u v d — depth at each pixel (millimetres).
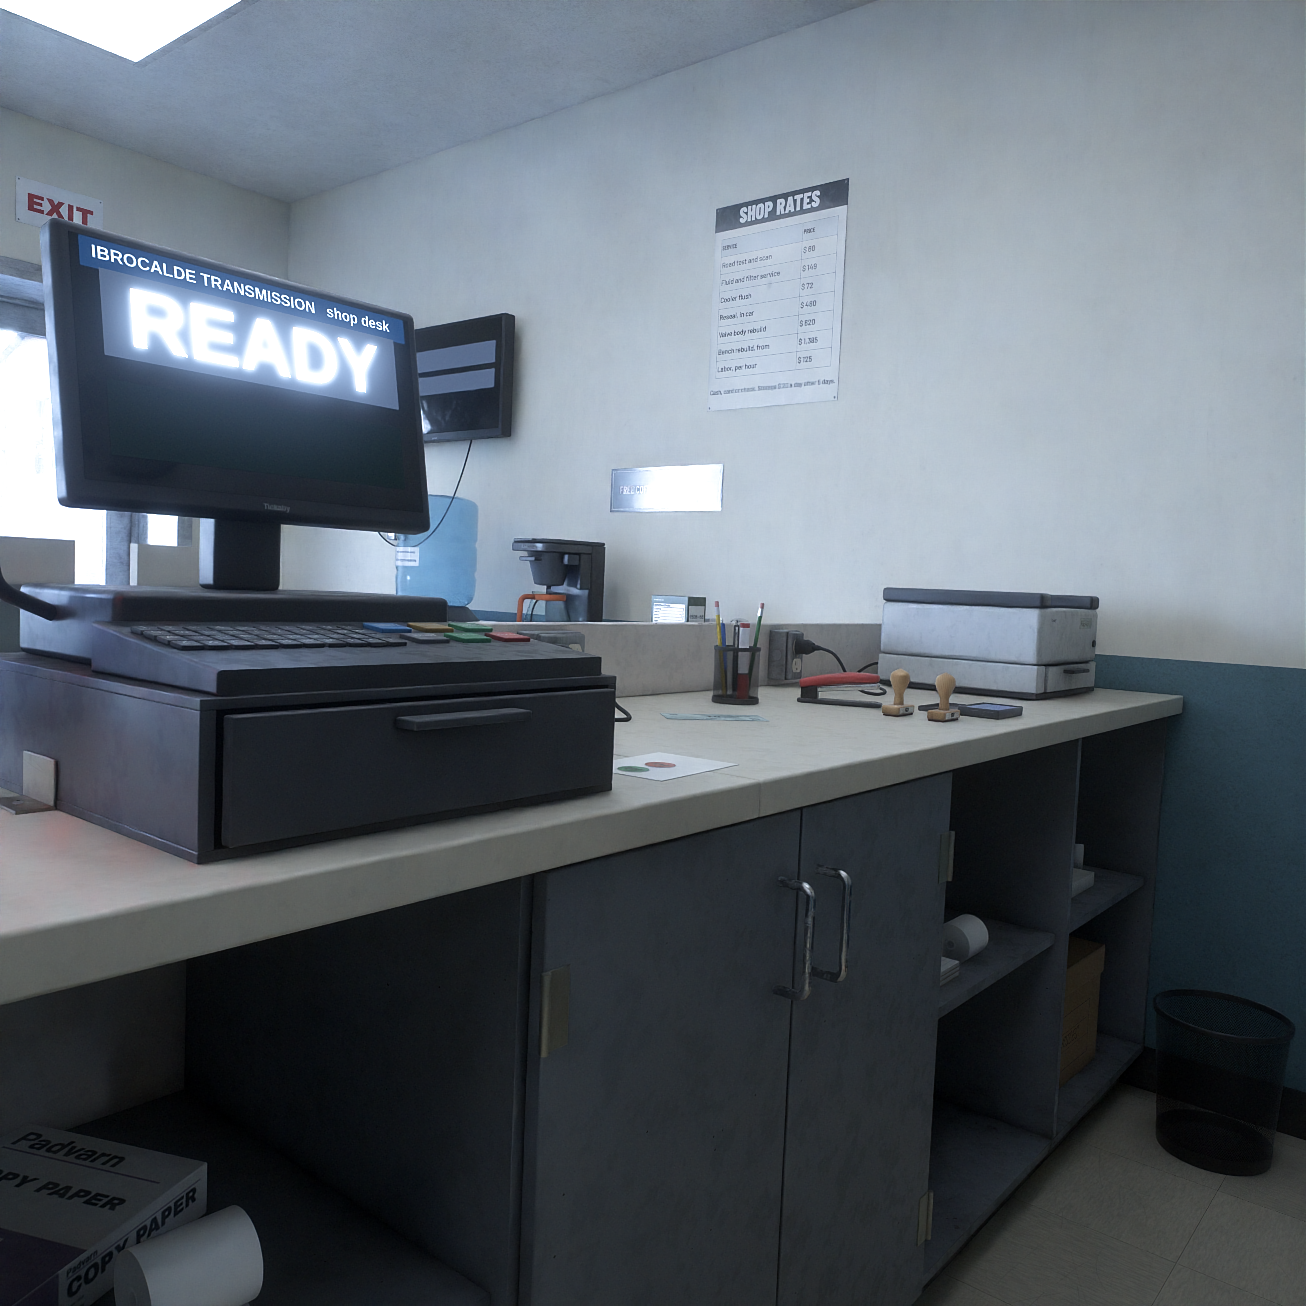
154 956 629
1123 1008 2505
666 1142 1049
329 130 3873
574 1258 955
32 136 3878
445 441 3944
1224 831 2381
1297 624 2284
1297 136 2267
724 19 3002
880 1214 1430
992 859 2089
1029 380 2636
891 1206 1454
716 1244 1130
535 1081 908
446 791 851
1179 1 2406
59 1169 1007
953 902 2142
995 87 2676
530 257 3730
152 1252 763
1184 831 2433
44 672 858
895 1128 1446
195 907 647
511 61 3298
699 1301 1113
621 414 3479
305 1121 1112
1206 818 2403
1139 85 2463
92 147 4036
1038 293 2618
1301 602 2278
